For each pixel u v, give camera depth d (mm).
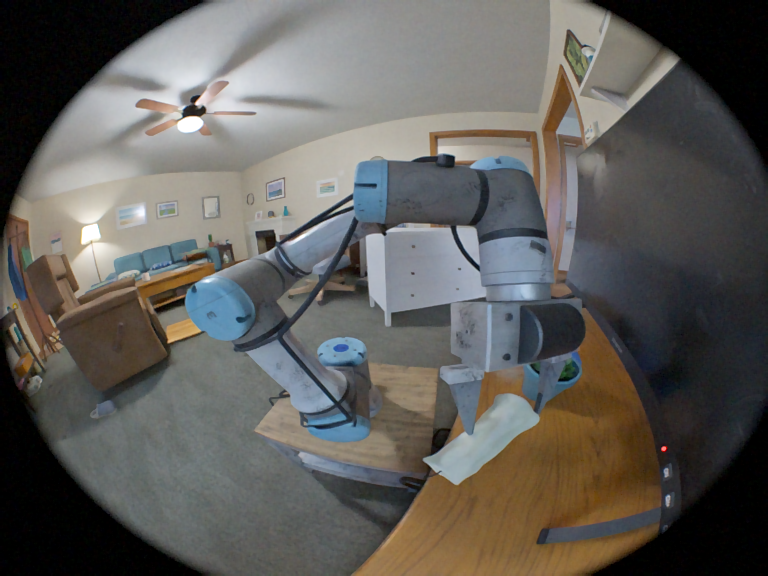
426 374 563
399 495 408
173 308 1743
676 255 139
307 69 792
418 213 156
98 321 454
